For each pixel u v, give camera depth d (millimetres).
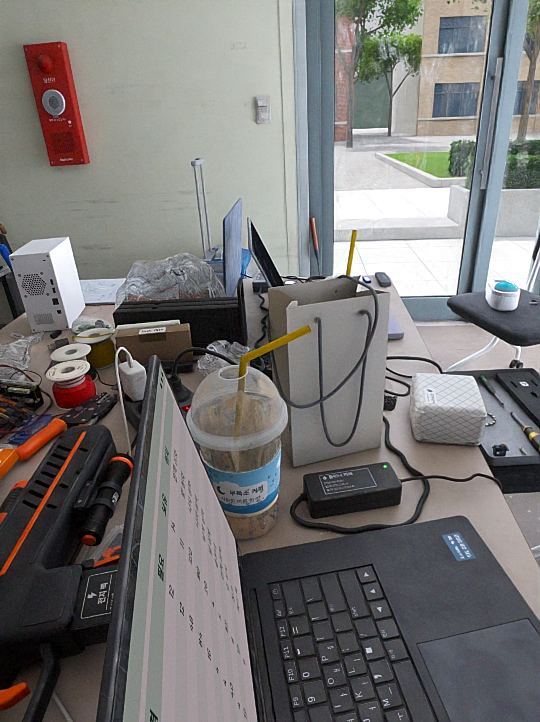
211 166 2396
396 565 454
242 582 424
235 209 1149
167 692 179
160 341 848
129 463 568
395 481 538
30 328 1105
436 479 579
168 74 2208
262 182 2417
